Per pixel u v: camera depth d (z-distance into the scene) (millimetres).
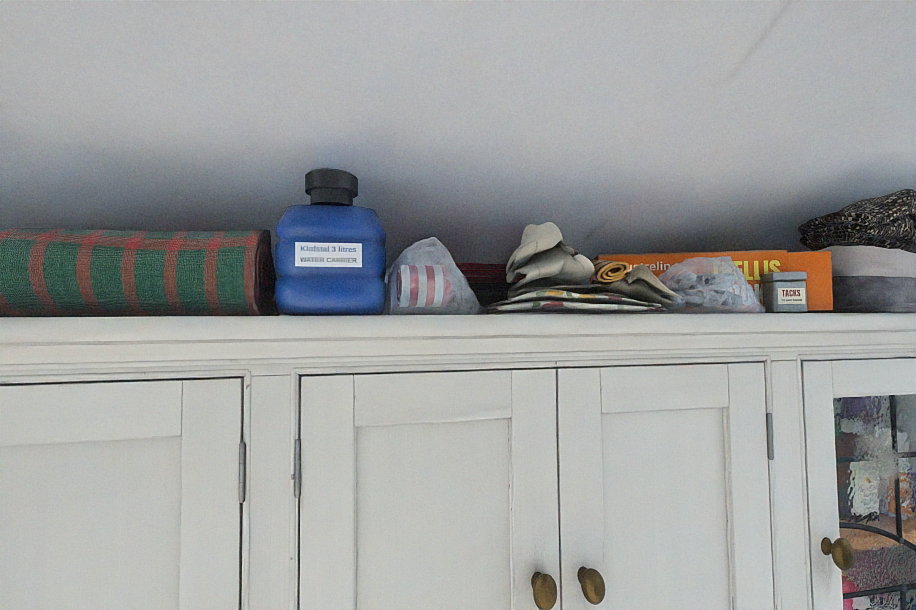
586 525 596
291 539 523
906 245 704
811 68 579
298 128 583
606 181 727
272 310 593
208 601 505
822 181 779
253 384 523
